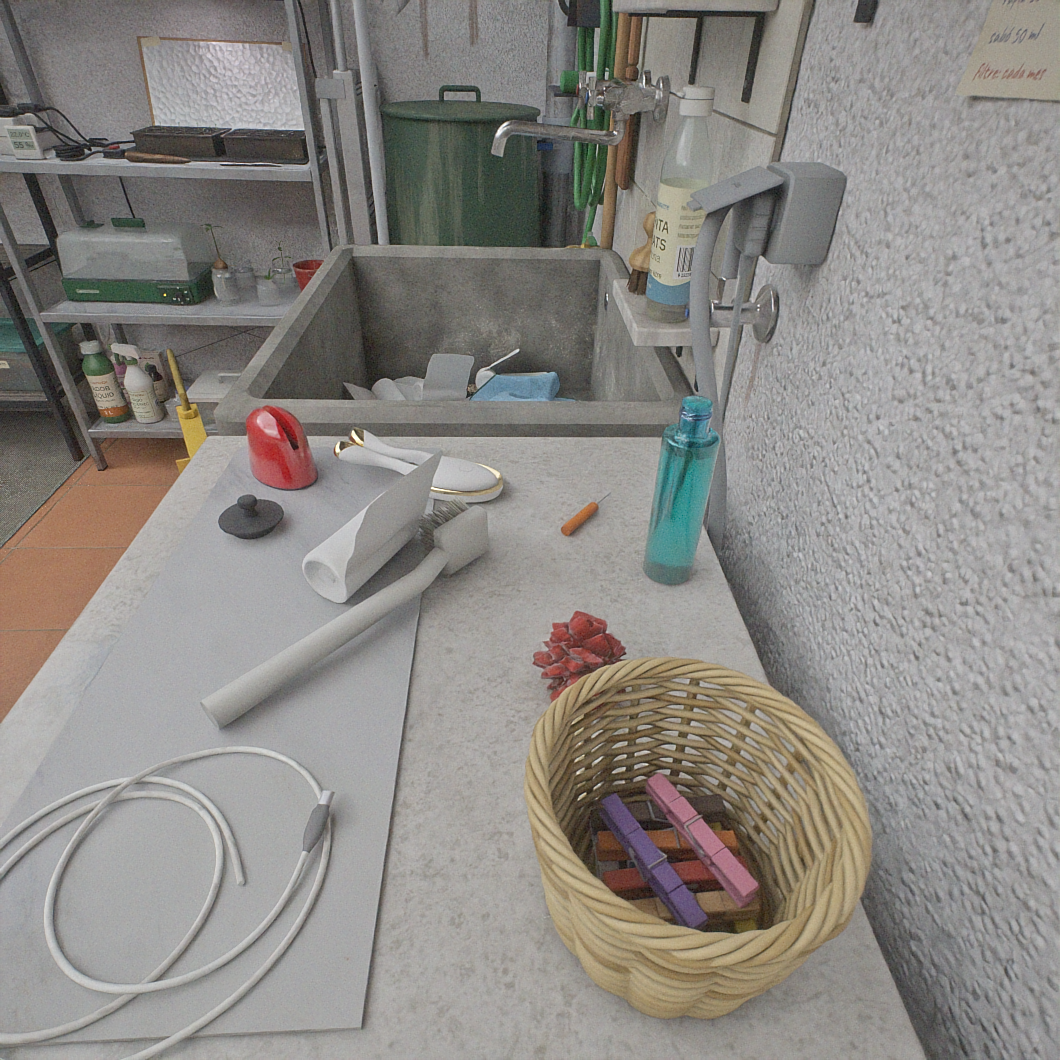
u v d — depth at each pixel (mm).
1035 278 336
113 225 2030
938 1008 414
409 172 1809
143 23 1938
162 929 343
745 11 645
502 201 1843
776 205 535
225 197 2199
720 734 376
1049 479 326
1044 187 330
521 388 1393
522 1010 321
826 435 544
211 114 2022
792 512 608
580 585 564
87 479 2239
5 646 1646
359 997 320
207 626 511
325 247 1891
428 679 479
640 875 339
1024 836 344
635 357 1021
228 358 2512
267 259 2313
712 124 801
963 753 388
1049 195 327
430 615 531
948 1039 403
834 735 533
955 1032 397
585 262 1375
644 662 364
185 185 2176
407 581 515
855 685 503
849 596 509
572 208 2253
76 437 2449
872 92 480
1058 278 322
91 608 529
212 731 437
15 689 1543
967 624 383
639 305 830
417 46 1986
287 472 650
